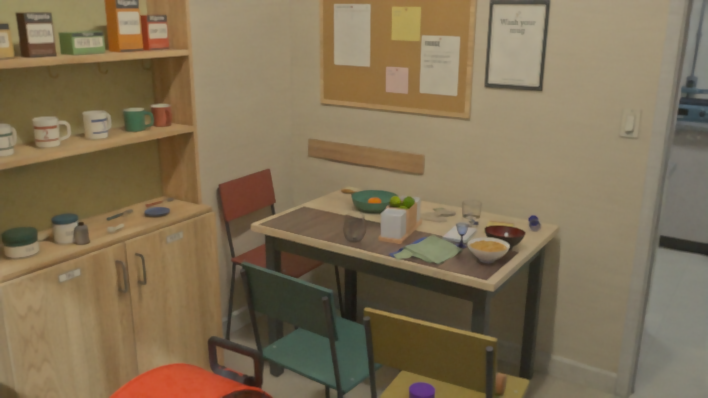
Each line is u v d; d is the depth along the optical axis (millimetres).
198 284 2647
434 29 2906
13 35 2159
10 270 2008
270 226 2722
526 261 2443
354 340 2372
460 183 3033
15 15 2048
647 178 2553
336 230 2678
